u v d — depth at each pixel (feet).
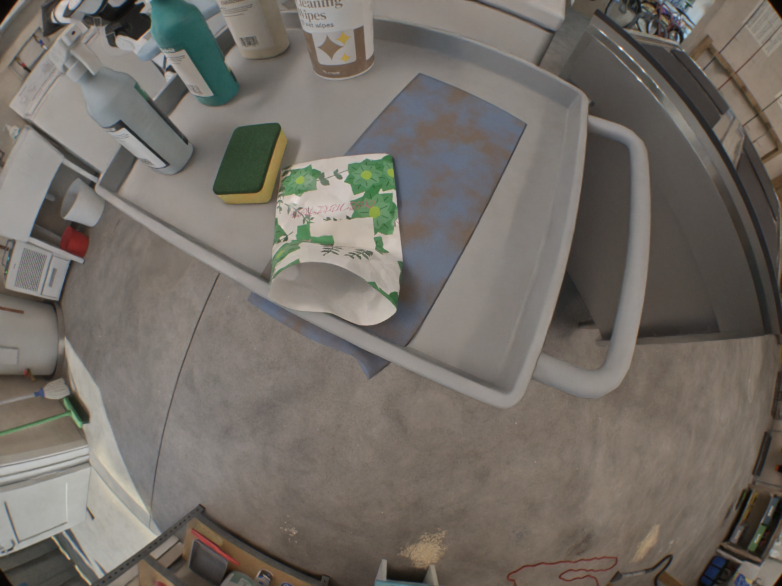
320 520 3.082
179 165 0.919
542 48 1.504
